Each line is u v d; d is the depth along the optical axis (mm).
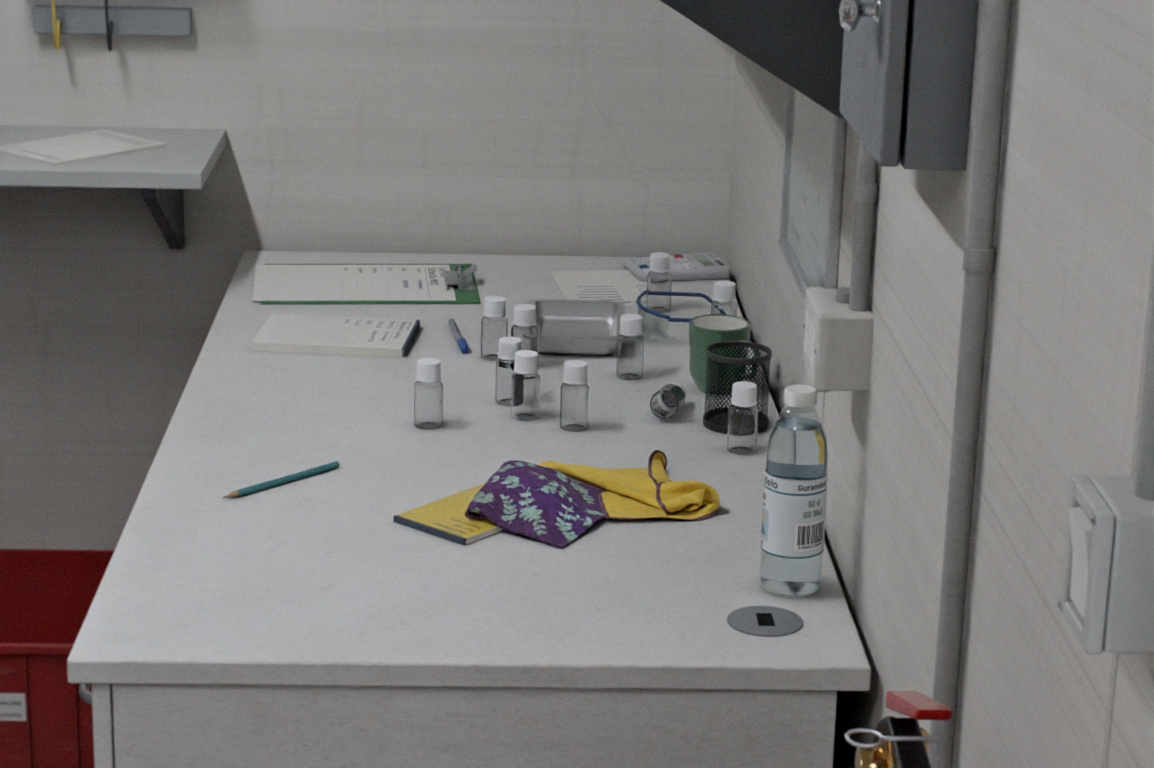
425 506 2622
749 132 3509
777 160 3157
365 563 2474
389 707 2256
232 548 2505
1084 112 1516
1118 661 1416
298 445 2835
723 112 3747
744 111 3583
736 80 3709
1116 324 1431
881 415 2287
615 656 2259
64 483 3896
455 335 3284
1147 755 1351
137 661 2224
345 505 2640
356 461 2784
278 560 2476
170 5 3670
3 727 3578
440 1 3681
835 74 2412
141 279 3798
